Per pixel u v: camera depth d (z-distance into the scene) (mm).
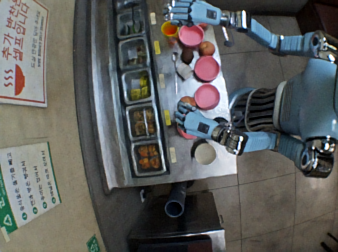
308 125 526
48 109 636
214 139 723
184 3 580
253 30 661
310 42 557
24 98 501
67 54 782
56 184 617
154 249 998
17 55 461
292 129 667
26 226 421
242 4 1593
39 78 579
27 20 487
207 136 749
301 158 571
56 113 684
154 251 977
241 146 668
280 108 802
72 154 760
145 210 1535
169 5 601
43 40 593
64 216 617
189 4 577
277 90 811
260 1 1521
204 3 594
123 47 1101
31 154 518
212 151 985
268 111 914
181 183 1499
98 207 878
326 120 460
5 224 344
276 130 836
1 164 386
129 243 1093
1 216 340
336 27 1291
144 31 1051
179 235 1068
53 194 588
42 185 542
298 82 629
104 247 833
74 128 804
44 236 482
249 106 1161
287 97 719
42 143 581
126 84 1099
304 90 574
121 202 1164
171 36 932
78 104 847
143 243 1085
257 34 687
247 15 617
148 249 1003
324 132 474
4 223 342
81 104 882
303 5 1494
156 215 1410
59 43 716
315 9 1337
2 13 361
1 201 356
